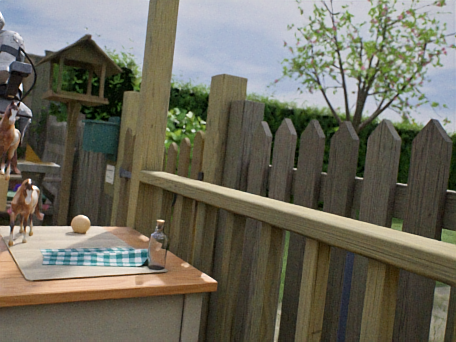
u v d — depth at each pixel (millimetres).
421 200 910
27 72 1077
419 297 897
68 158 2771
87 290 790
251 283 1408
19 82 1118
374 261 615
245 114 1492
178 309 910
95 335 829
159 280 888
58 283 806
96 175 3122
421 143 920
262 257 838
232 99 1572
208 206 1051
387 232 615
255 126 1516
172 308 903
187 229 1172
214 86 1600
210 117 1608
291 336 1217
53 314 788
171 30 1401
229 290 942
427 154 906
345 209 1086
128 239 1224
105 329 837
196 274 957
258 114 1518
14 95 1139
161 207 1274
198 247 1059
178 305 909
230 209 905
